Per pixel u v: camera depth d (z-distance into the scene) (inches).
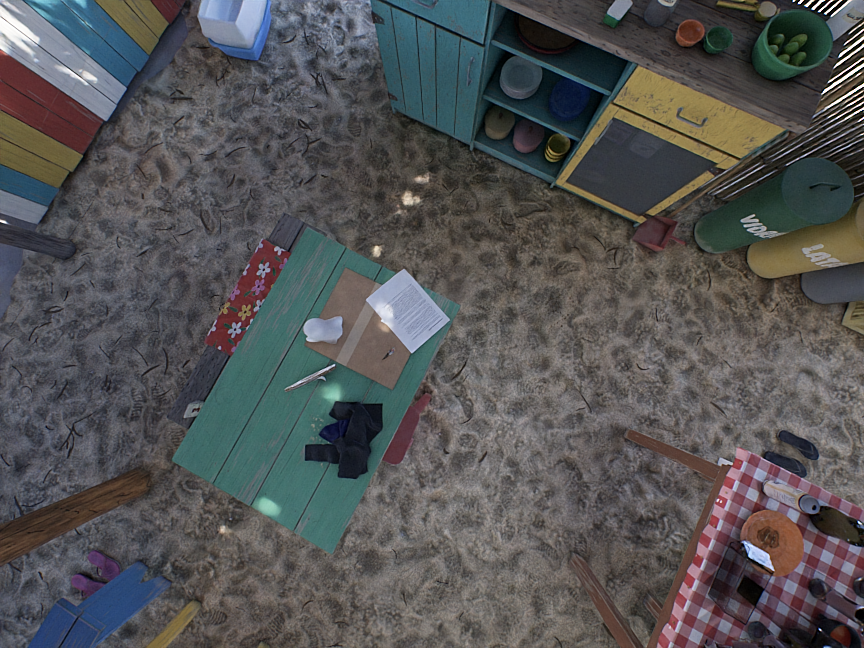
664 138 50.74
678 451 55.08
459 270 75.35
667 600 44.24
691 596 39.85
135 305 75.93
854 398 70.37
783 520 40.05
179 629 62.61
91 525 70.69
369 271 45.27
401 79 66.87
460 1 46.48
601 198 70.84
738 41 41.63
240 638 67.45
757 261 71.52
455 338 73.49
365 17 83.24
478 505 69.42
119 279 76.75
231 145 80.06
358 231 76.97
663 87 44.01
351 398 43.35
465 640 66.57
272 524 69.81
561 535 68.40
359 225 77.15
